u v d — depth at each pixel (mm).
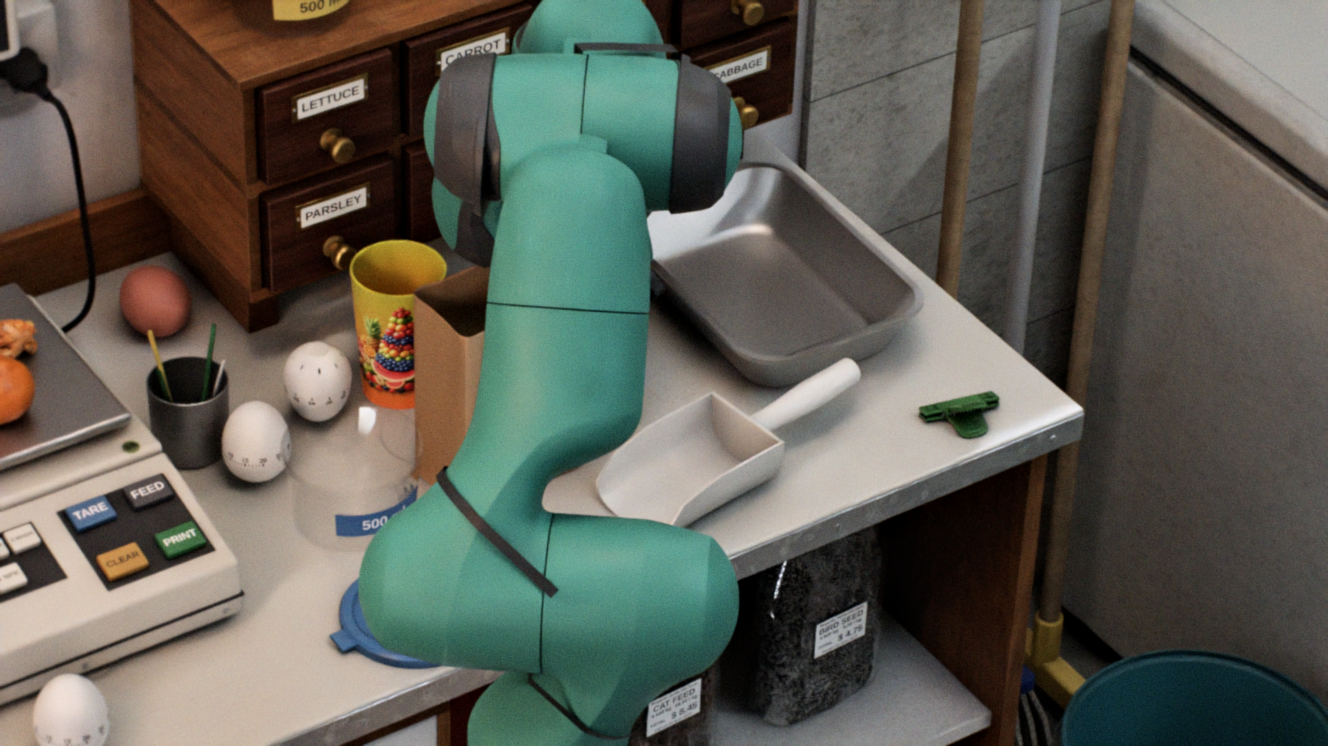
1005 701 3600
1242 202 3917
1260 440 4024
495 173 2688
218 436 3257
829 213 3490
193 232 3390
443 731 3143
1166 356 4118
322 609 3132
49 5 3283
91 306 3371
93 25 3359
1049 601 4310
